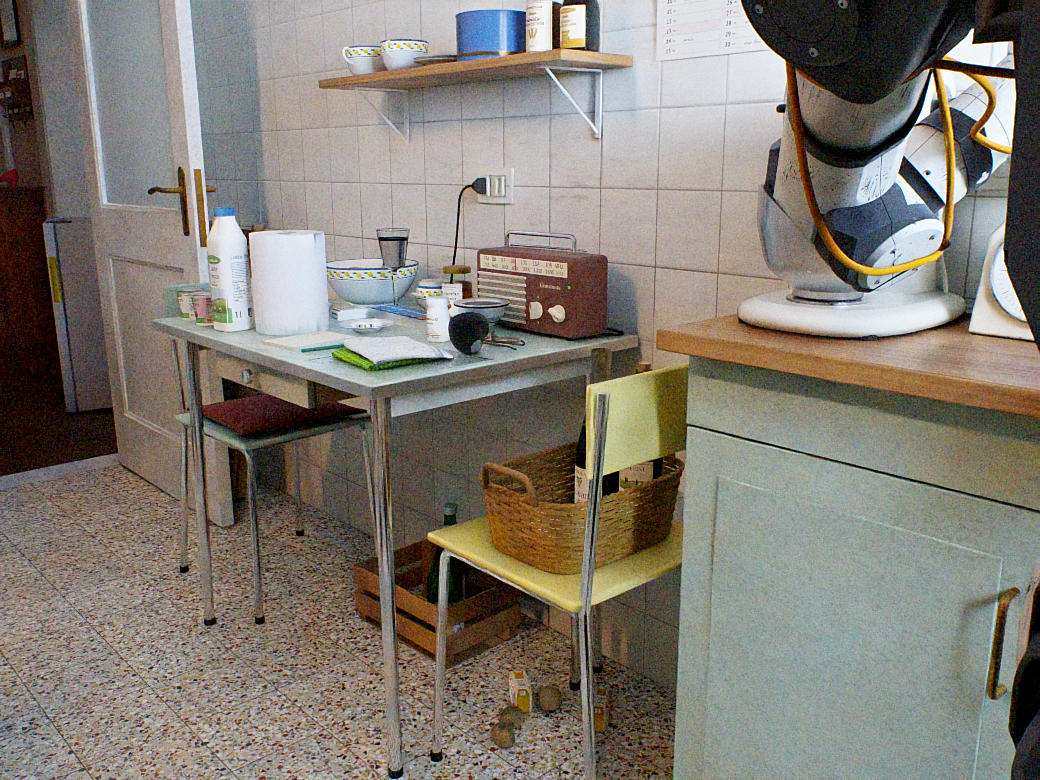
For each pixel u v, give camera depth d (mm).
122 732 1874
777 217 1218
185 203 2690
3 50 4779
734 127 1660
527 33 1812
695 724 1428
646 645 2043
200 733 1869
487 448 2345
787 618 1263
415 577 2433
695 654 1403
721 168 1694
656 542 1616
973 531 1058
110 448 3744
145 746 1829
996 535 1039
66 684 2049
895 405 1102
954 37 547
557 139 1986
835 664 1219
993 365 1045
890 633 1152
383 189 2492
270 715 1928
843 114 631
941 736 1125
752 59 1611
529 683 1968
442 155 2283
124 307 3226
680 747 1460
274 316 1916
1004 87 737
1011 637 1046
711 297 1759
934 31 528
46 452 3699
